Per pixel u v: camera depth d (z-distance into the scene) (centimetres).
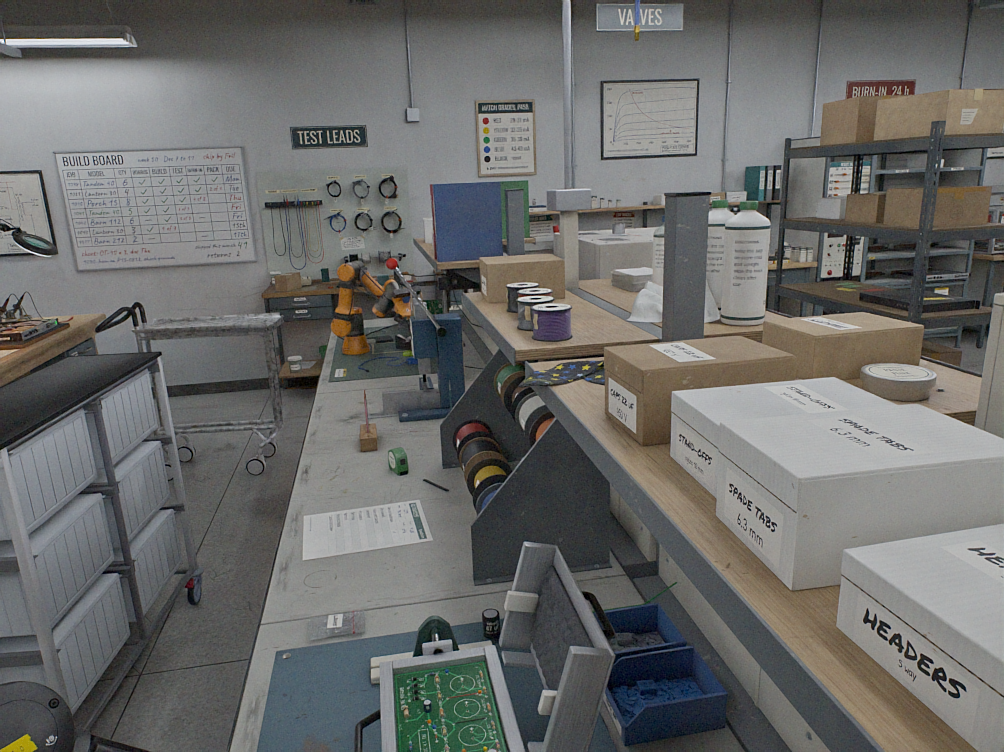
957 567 43.0
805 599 50.4
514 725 81.2
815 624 47.6
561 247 196.4
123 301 572.4
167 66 534.2
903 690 41.3
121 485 242.9
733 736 98.2
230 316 433.5
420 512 168.7
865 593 44.0
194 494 403.2
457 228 273.8
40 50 517.0
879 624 43.0
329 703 107.1
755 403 70.0
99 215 551.8
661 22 480.1
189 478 426.2
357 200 581.9
